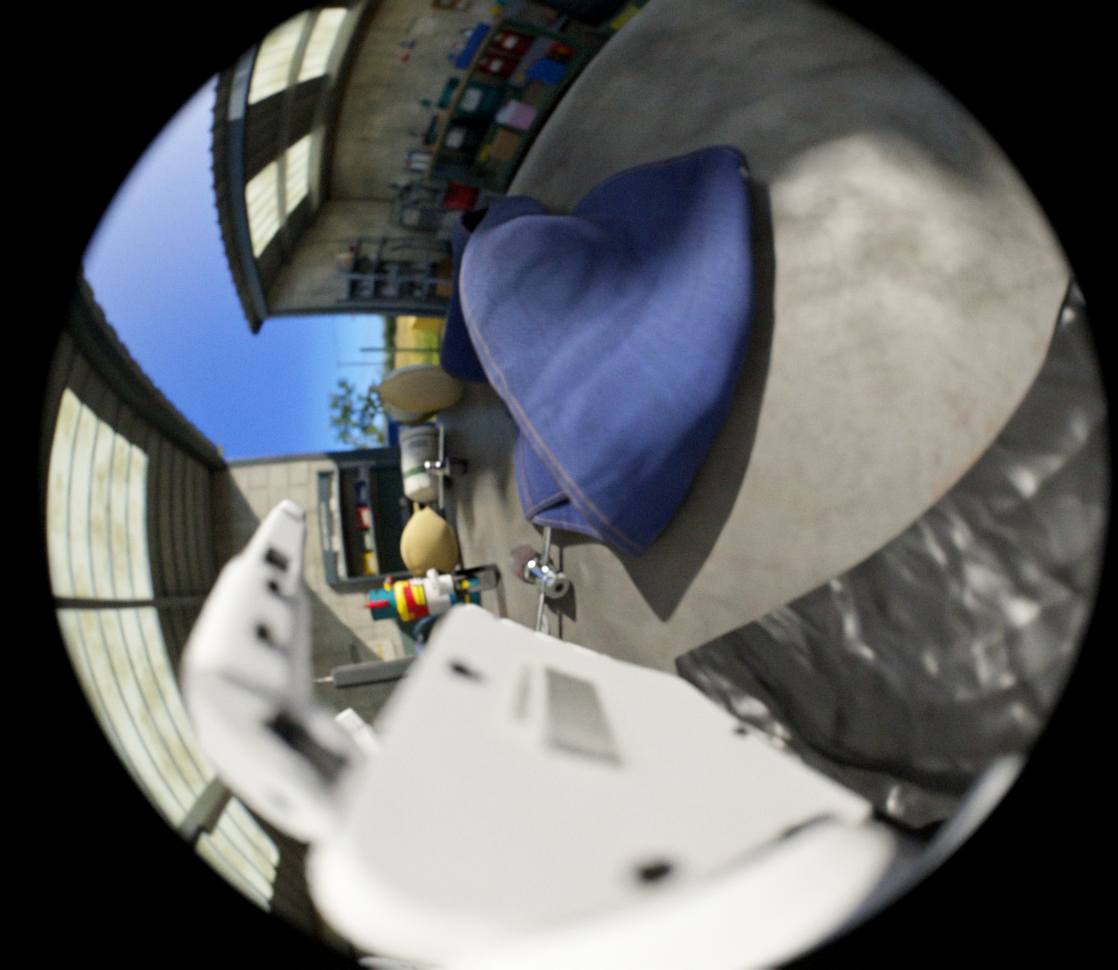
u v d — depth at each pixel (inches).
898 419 2.36
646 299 4.76
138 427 25.04
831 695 2.42
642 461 4.26
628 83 4.25
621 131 5.06
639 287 4.87
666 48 2.74
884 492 2.58
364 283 118.28
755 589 4.17
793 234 2.94
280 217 74.25
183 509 46.50
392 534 101.57
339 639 79.90
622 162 5.33
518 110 58.28
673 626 5.63
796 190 2.62
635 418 4.19
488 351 5.51
